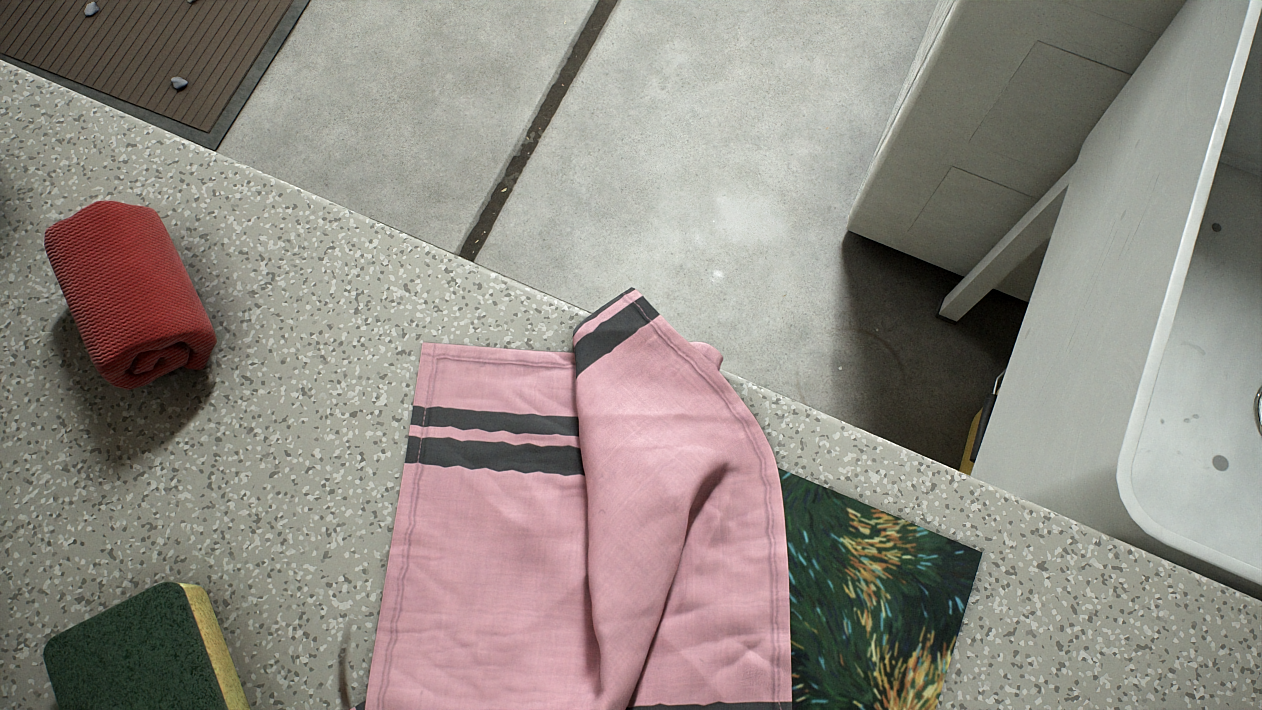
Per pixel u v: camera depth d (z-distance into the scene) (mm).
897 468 472
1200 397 827
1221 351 841
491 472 469
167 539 458
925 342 1422
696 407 470
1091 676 441
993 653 444
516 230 1478
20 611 447
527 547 454
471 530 459
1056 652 444
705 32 1599
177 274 466
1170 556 498
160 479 468
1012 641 445
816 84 1567
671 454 448
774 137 1534
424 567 453
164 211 515
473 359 488
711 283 1451
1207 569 491
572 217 1486
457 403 480
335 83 1562
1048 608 450
